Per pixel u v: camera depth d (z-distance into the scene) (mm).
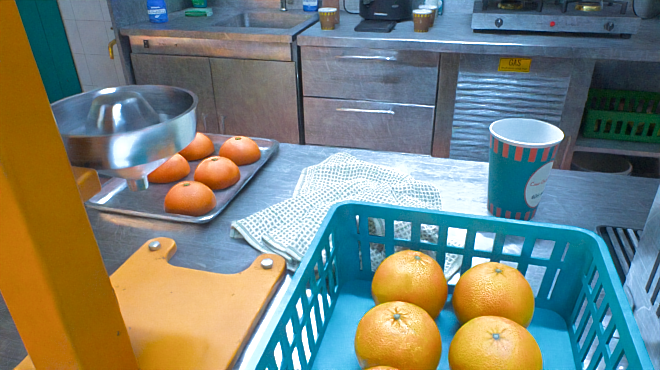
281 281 559
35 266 309
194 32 1988
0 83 266
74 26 2873
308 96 2036
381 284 466
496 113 1863
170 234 647
